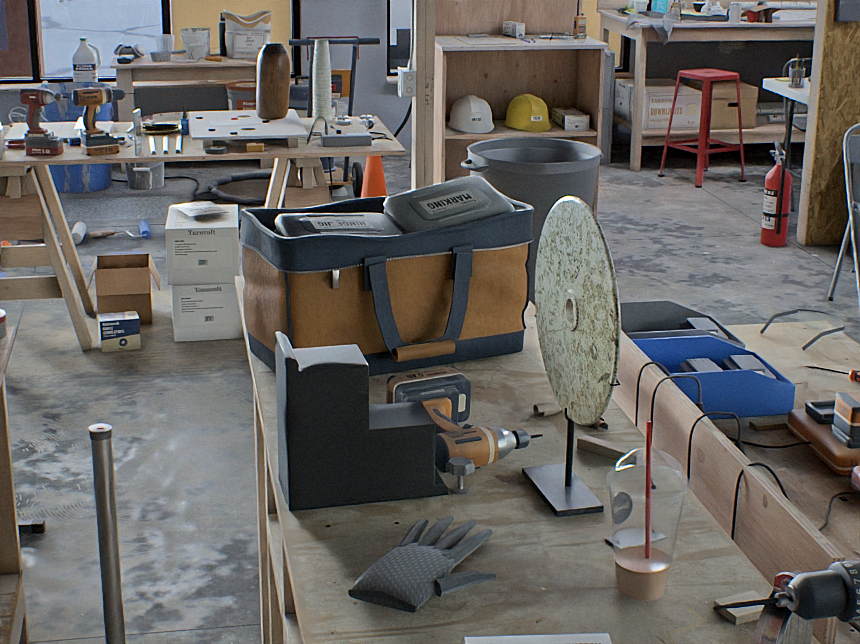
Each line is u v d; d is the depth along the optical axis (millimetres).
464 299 2509
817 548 1929
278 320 2430
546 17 7105
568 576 1811
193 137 5319
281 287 2406
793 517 2003
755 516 2137
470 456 2104
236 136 5347
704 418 2360
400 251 2448
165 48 9048
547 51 7160
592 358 1902
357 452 1980
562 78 7218
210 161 8973
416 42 5586
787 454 2570
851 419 2463
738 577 1811
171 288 5709
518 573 1817
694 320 3089
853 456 2460
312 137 5599
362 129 5777
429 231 2459
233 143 5468
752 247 7069
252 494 4260
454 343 2507
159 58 8535
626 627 1690
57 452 4547
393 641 1656
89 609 3594
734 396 2719
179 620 3547
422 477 2018
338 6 9030
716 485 2289
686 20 8624
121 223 7424
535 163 5598
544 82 7207
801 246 7097
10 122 8883
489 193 2596
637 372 2661
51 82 8986
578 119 6967
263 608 3259
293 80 9157
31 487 4291
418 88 5644
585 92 7089
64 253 5907
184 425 4776
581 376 1947
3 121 8874
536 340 2707
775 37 8678
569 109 7130
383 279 2429
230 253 5540
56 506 4166
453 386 2264
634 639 1664
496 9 7047
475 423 2303
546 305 2065
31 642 3436
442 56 6668
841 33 6779
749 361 2836
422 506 2005
